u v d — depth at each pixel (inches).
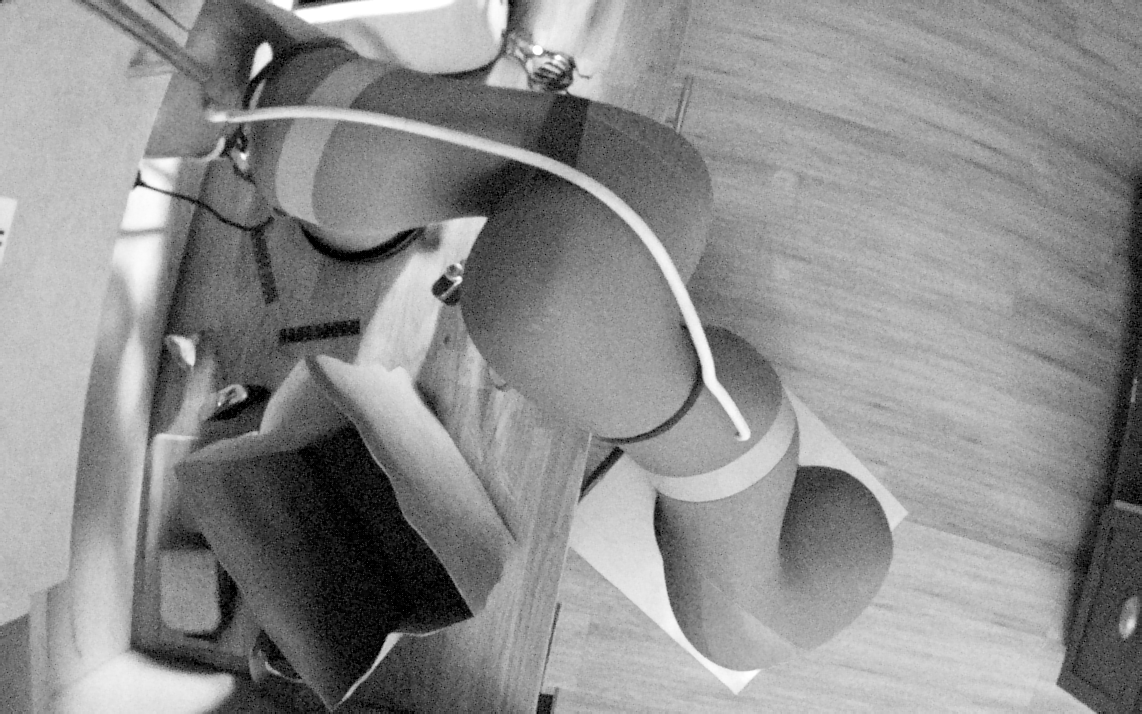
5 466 11.61
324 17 24.70
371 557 36.95
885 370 70.37
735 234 66.90
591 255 16.99
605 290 17.45
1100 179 63.97
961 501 73.71
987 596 76.27
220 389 36.27
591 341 17.98
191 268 34.40
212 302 35.00
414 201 18.64
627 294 17.80
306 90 16.08
